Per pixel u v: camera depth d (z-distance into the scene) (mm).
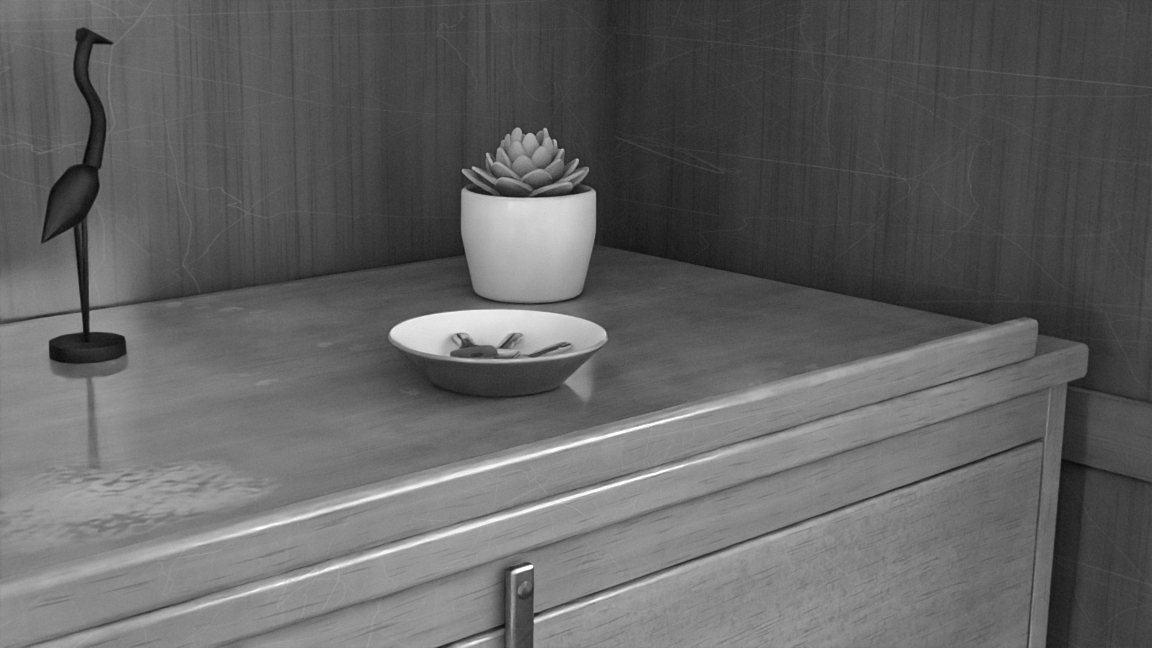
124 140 962
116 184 964
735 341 903
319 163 1057
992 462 879
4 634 495
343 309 971
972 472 867
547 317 853
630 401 782
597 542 681
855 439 773
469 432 730
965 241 1014
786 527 771
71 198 826
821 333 924
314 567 572
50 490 647
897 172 1044
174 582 533
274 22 1016
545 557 662
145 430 728
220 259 1020
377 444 711
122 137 961
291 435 723
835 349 888
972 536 878
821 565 790
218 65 995
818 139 1088
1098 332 955
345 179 1073
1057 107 954
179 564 533
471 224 987
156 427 732
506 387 776
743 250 1152
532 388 783
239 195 1021
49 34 920
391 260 1110
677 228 1197
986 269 1006
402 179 1105
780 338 911
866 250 1072
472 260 997
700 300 1007
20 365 836
